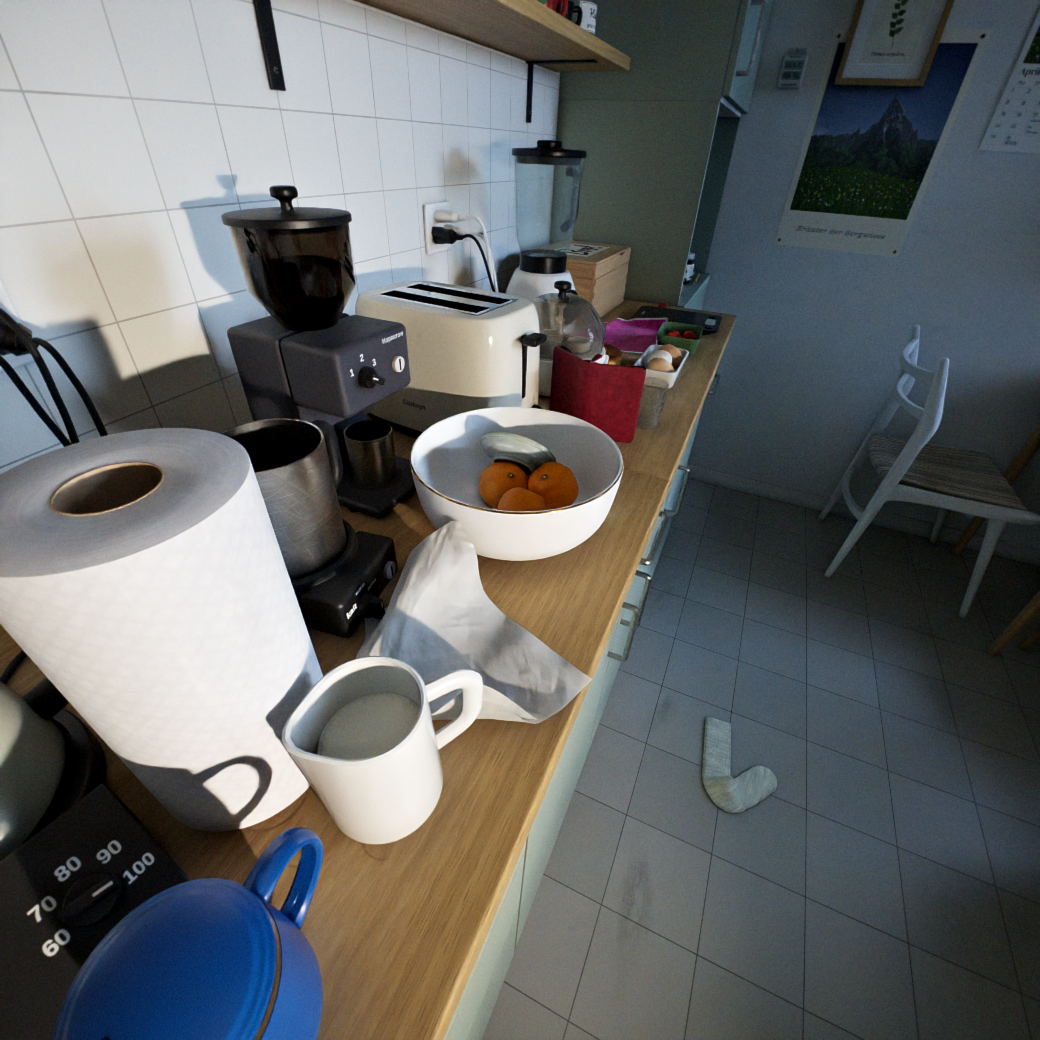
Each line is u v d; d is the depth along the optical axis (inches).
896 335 69.84
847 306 70.50
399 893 11.78
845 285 69.29
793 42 58.51
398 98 32.05
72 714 14.09
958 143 57.18
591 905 40.69
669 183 52.24
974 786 49.17
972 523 75.47
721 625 65.64
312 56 25.81
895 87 56.89
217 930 7.91
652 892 41.53
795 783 49.18
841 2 55.08
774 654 62.03
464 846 12.64
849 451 80.78
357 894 11.73
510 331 25.36
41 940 9.91
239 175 24.22
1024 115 53.67
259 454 17.70
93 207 19.32
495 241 48.47
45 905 10.18
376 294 27.64
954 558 78.15
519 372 27.15
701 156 49.85
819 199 65.43
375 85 30.07
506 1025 34.74
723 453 90.04
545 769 14.30
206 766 10.87
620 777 49.28
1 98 16.09
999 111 54.33
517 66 43.28
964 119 55.92
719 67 45.62
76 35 17.30
